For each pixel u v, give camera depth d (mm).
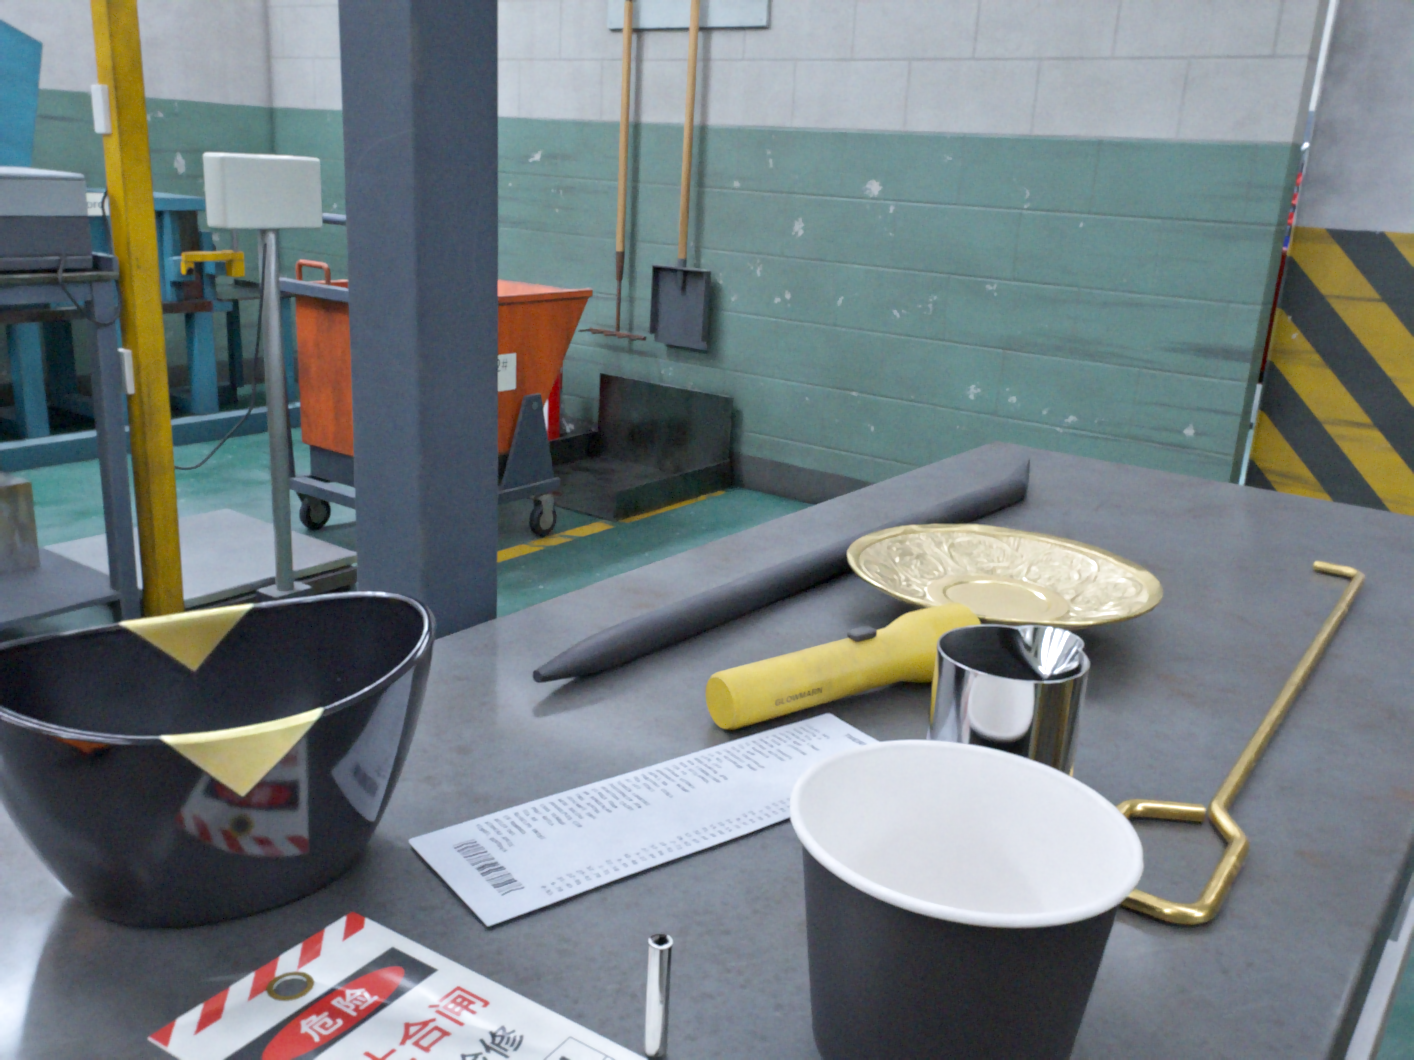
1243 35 3127
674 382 4419
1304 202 3262
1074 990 330
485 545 739
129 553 2588
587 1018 373
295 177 2676
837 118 3833
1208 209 3253
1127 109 3323
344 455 3431
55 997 372
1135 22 3270
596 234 4497
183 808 379
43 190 2328
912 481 1032
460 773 513
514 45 4549
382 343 684
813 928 351
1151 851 483
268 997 374
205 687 472
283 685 482
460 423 702
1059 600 730
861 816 394
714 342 4279
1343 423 3311
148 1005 370
